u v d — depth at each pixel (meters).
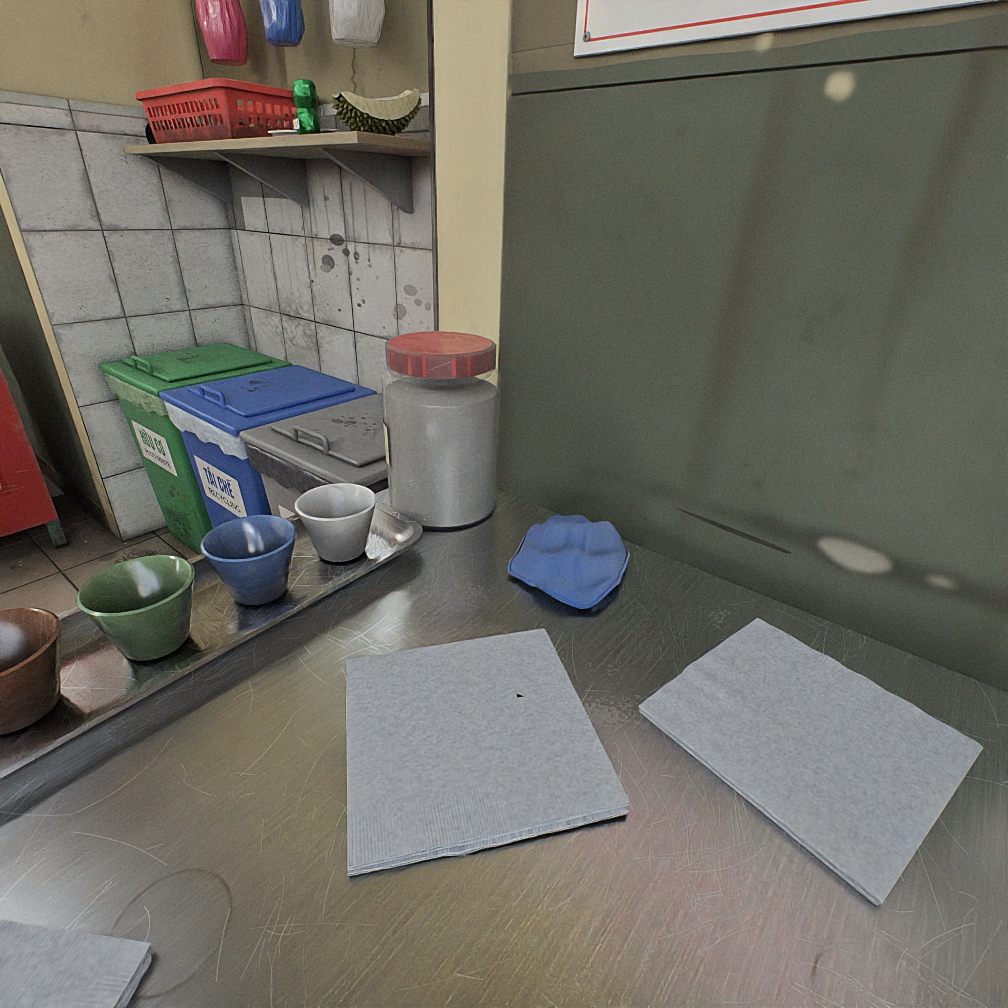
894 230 0.378
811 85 0.380
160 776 0.276
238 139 1.280
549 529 0.437
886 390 0.412
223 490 1.551
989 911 0.234
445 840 0.246
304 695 0.323
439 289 0.655
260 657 0.348
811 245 0.411
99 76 1.572
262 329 2.046
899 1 0.338
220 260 1.964
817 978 0.211
